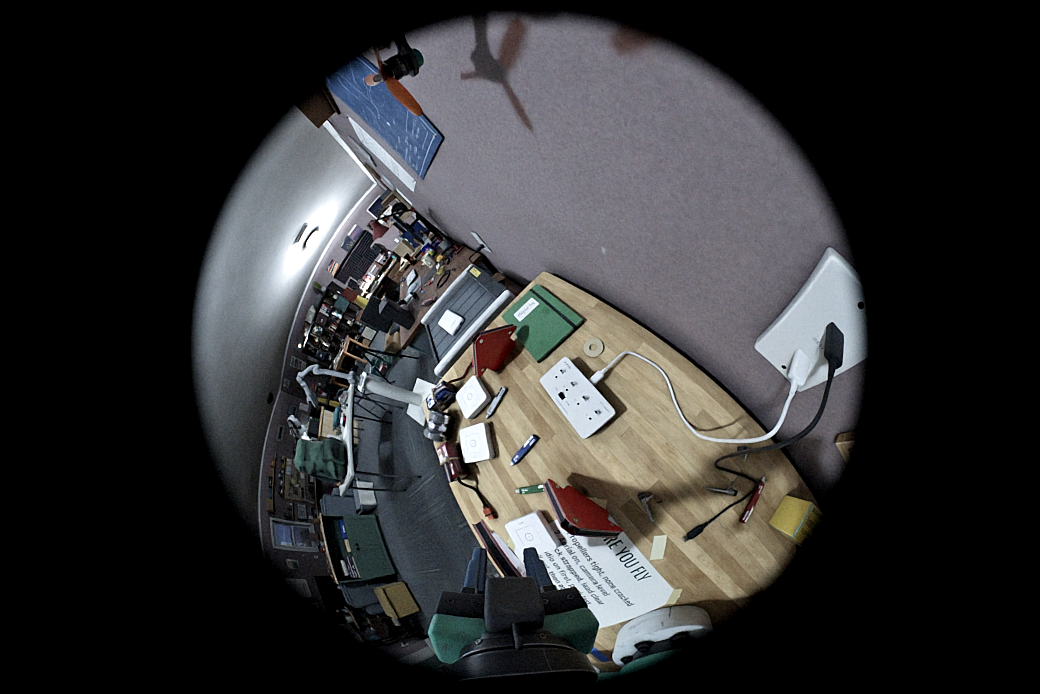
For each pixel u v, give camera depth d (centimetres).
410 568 92.8
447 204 55.1
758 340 8.5
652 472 17.1
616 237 17.5
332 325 312.3
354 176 130.2
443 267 107.7
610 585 10.9
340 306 304.4
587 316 30.9
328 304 290.4
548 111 7.7
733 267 8.1
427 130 16.2
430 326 72.4
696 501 12.3
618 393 23.6
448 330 60.5
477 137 14.9
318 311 267.6
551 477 22.8
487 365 33.2
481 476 27.5
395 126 17.1
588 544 15.8
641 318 26.9
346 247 267.8
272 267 74.3
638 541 13.3
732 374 14.8
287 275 123.2
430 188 49.8
